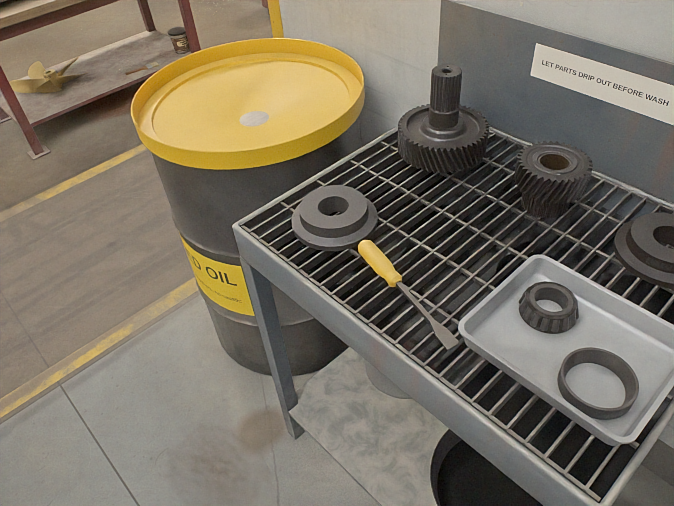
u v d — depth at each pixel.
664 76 0.952
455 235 1.042
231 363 1.903
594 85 1.057
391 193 1.151
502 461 0.779
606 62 1.016
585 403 0.741
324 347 1.781
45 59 3.904
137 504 1.569
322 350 1.786
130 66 3.283
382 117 1.608
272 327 1.309
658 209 1.064
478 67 1.240
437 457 1.364
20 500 1.597
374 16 1.419
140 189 2.676
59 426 1.767
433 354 0.850
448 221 1.068
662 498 1.481
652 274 0.917
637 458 0.710
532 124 1.212
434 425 1.502
